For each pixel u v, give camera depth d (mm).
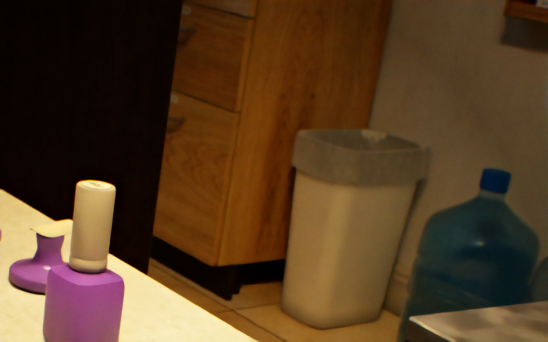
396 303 2916
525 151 2554
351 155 2545
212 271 2886
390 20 2831
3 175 948
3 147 938
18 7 897
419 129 2799
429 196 2800
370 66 2833
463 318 671
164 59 1001
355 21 2743
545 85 2490
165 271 3017
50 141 963
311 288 2723
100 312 494
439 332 643
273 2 2568
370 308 2821
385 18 2799
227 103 2645
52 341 503
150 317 555
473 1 2619
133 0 958
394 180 2640
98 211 480
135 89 995
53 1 913
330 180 2585
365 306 2805
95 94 972
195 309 575
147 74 996
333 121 2831
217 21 2637
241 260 2828
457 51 2674
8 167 948
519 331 662
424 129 2786
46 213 989
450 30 2683
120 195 1030
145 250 1074
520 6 2409
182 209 2843
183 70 2767
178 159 2830
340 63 2767
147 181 1043
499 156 2614
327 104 2795
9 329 517
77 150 983
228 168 2684
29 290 565
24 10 901
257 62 2608
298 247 2736
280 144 2753
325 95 2779
